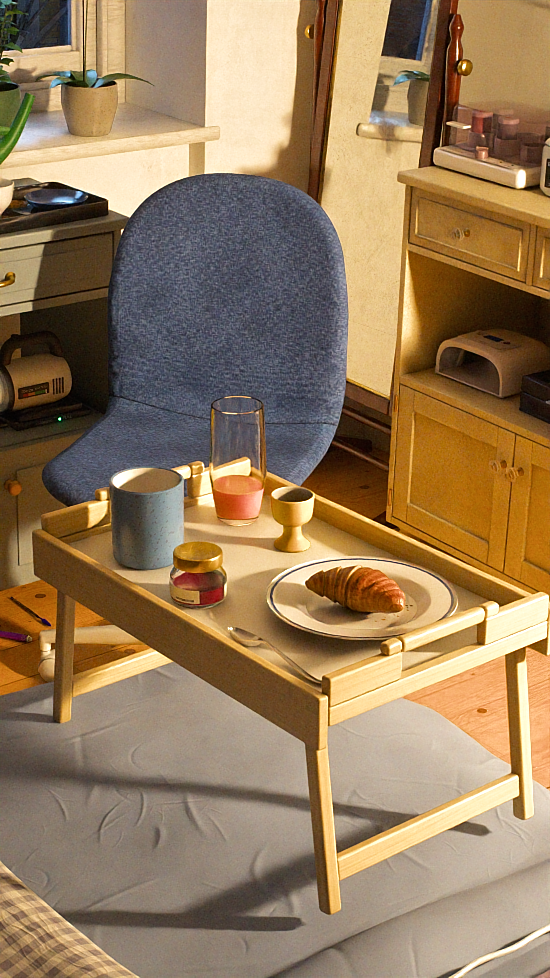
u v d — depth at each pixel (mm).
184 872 1870
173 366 3248
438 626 1758
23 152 3677
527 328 3916
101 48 4088
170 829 1932
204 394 3246
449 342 3682
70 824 1941
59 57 4055
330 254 3108
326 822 1755
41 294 3369
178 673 2250
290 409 3205
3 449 3418
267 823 1948
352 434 4504
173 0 3937
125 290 3216
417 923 1749
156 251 3195
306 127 4118
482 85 3952
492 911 1774
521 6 3810
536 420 3508
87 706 2176
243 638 1839
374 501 4185
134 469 2024
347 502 4175
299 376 3186
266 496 2192
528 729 1916
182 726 2128
